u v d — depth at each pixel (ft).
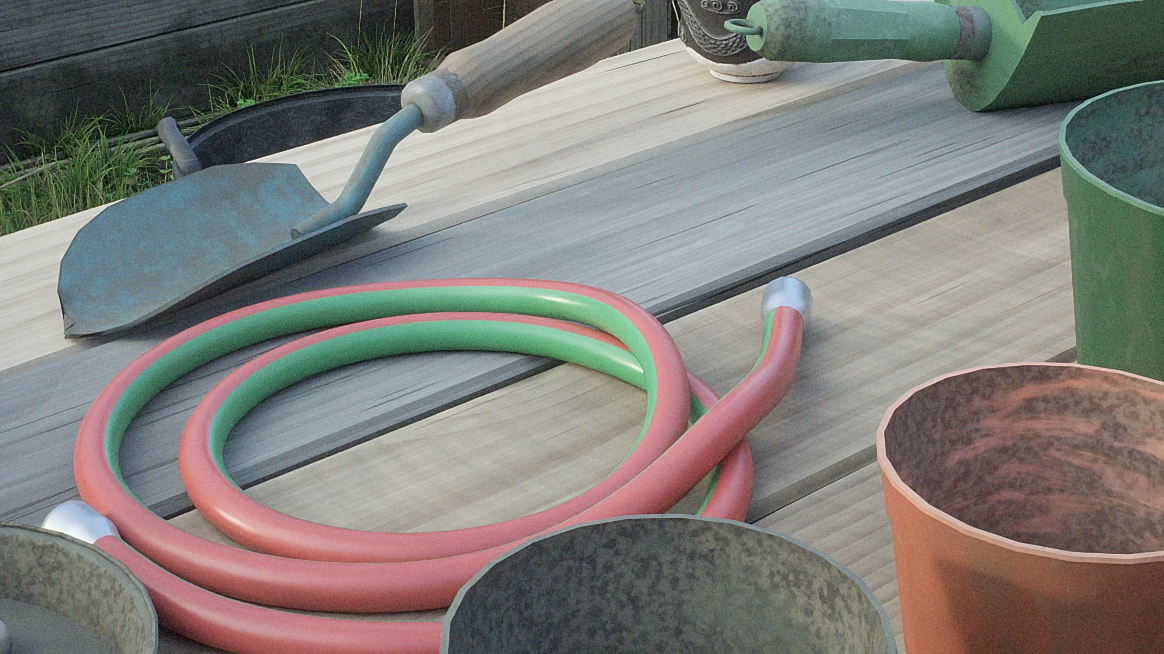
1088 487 1.578
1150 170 1.918
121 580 1.641
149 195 2.410
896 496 1.400
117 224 2.366
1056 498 1.590
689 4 2.953
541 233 2.474
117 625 1.633
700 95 2.962
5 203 9.311
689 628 1.374
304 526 1.754
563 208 2.549
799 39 2.681
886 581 1.739
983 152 2.719
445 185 2.633
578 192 2.599
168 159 10.034
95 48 10.145
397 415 2.049
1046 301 2.284
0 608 1.700
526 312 2.188
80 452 1.893
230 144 7.489
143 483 1.916
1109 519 1.576
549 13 2.686
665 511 1.776
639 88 2.996
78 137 9.971
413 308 2.225
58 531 1.702
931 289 2.318
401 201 2.582
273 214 2.494
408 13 11.431
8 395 2.090
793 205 2.546
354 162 2.717
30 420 2.038
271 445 1.982
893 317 2.247
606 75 3.055
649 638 1.378
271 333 2.186
